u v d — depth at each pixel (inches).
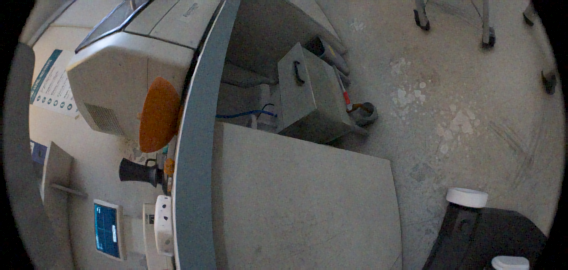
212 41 8.80
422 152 23.93
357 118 37.42
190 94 6.81
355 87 39.01
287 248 8.16
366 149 34.22
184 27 10.86
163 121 6.90
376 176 19.56
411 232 21.66
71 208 8.57
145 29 8.22
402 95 28.63
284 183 9.90
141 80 9.88
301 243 8.86
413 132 26.03
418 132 25.15
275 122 30.29
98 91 8.76
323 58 34.94
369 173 18.31
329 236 10.49
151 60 8.57
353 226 12.68
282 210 9.04
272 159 10.03
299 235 9.02
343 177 14.23
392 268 15.35
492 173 11.11
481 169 13.30
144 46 7.99
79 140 13.30
